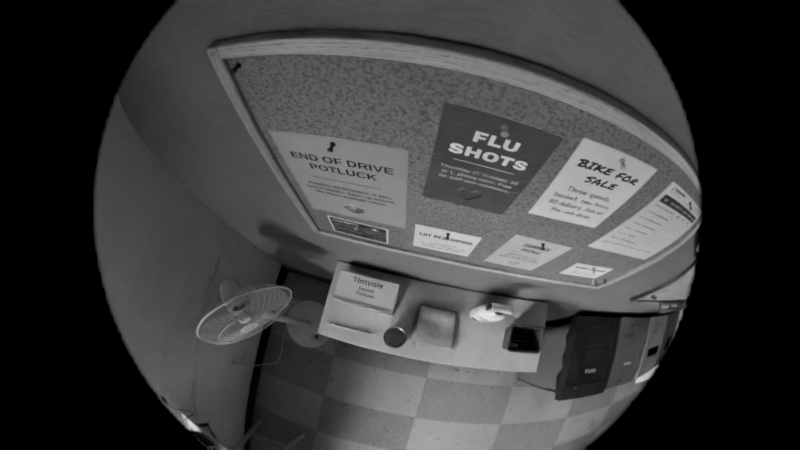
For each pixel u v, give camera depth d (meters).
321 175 0.496
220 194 0.795
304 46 0.239
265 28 0.239
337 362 1.659
